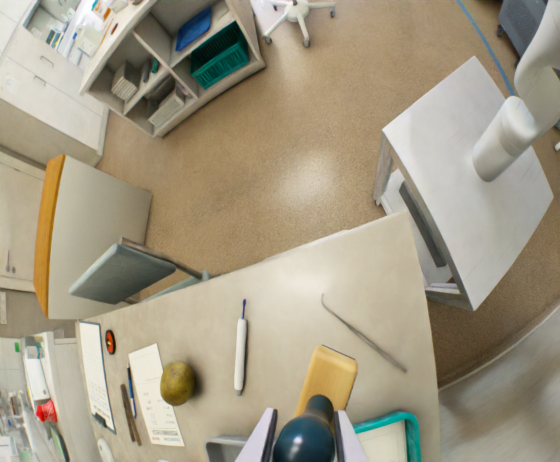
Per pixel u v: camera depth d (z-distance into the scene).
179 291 0.459
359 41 1.196
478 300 0.426
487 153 0.386
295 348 0.369
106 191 1.162
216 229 1.324
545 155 0.732
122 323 0.517
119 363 0.510
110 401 0.518
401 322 0.323
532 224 0.382
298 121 1.247
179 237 1.412
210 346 0.419
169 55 1.084
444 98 0.505
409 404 0.299
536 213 0.378
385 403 0.312
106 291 0.595
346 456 0.067
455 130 0.488
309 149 1.206
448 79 0.504
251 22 1.255
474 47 0.948
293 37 1.345
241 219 1.279
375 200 1.047
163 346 0.458
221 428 0.391
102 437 0.531
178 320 0.451
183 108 1.408
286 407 0.360
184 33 1.084
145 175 1.624
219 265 1.288
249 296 0.406
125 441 0.482
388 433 0.293
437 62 1.028
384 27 1.156
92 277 0.491
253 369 0.387
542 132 0.200
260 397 0.376
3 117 0.706
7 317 0.837
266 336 0.387
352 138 1.140
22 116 0.908
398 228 0.342
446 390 0.761
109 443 0.513
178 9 0.986
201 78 1.264
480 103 0.466
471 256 0.445
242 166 1.322
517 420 0.338
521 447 0.249
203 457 0.395
